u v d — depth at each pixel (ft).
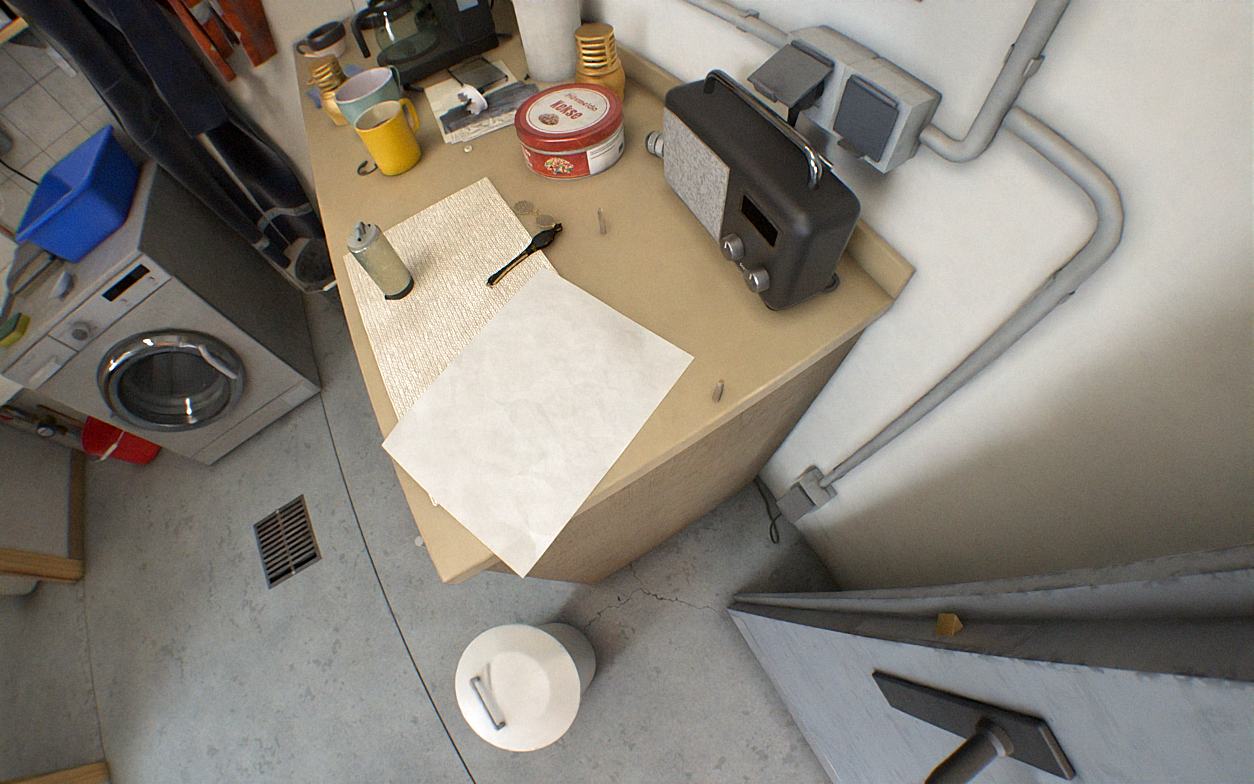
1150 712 0.332
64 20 1.882
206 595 4.041
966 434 1.661
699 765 3.240
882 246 1.566
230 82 3.392
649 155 2.087
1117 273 0.852
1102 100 0.692
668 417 1.514
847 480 2.800
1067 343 1.079
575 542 1.904
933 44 0.986
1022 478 1.456
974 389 1.522
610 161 2.037
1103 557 1.191
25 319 2.394
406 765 3.313
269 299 4.668
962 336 1.467
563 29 2.189
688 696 3.516
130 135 2.787
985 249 1.211
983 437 1.576
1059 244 0.973
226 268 3.912
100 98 2.663
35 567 3.498
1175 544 0.913
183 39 2.828
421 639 3.841
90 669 3.580
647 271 1.777
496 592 4.015
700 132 1.442
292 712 3.509
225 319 3.557
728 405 1.516
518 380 1.594
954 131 1.094
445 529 1.399
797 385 1.861
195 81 2.867
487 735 2.401
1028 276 1.112
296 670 3.700
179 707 3.464
